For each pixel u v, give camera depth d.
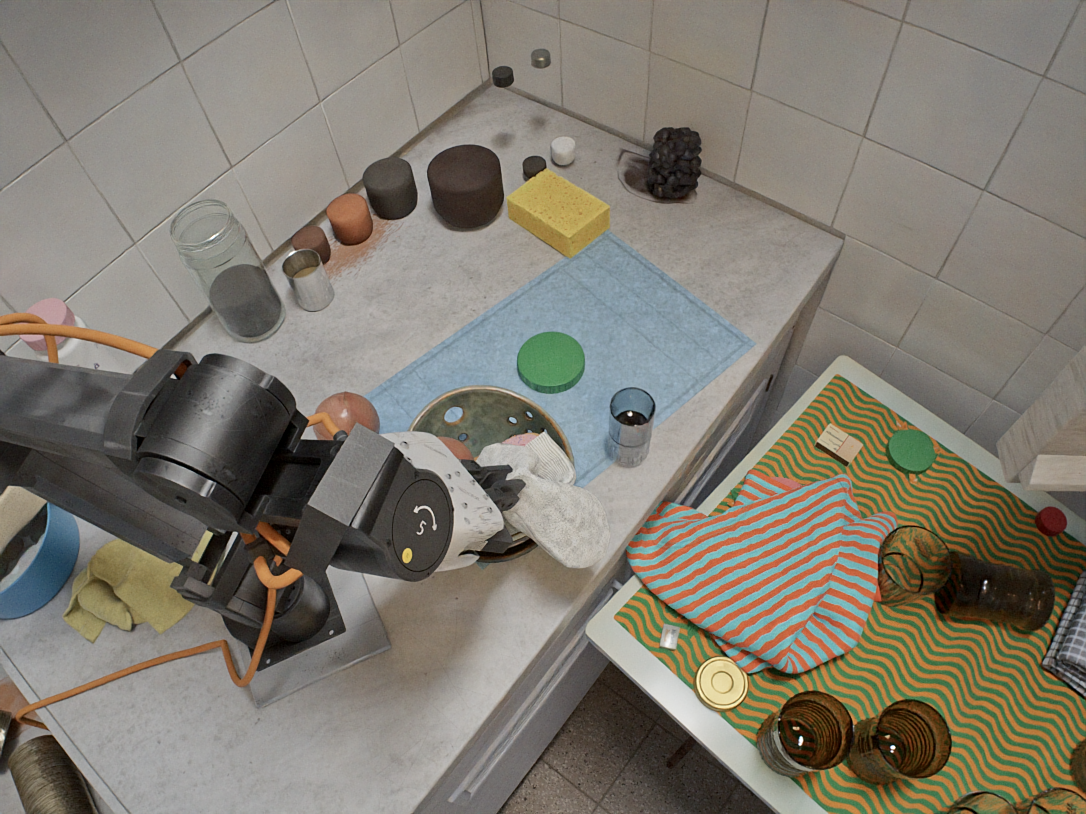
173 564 0.767
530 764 1.338
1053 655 0.812
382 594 0.764
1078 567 0.888
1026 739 0.789
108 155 0.741
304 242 0.975
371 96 1.004
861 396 1.040
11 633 0.761
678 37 0.905
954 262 0.881
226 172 0.880
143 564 0.754
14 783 0.741
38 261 0.737
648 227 1.008
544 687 0.985
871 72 0.775
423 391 0.889
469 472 0.571
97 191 0.753
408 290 0.976
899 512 0.946
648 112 1.031
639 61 0.973
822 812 0.772
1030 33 0.636
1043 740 0.786
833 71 0.805
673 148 0.961
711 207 1.021
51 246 0.741
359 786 0.668
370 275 0.994
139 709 0.713
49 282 0.760
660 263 0.973
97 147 0.726
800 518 0.904
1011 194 0.768
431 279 0.983
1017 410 0.978
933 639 0.858
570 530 0.635
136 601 0.745
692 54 0.911
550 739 1.375
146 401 0.352
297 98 0.905
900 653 0.853
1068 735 0.786
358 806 0.658
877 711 0.821
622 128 1.086
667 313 0.927
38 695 0.724
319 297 0.949
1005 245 0.817
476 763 0.894
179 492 0.341
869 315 1.039
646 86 0.998
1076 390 0.524
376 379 0.905
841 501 0.903
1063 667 0.794
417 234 1.028
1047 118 0.683
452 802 0.881
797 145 0.911
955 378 1.016
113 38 0.678
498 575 0.768
